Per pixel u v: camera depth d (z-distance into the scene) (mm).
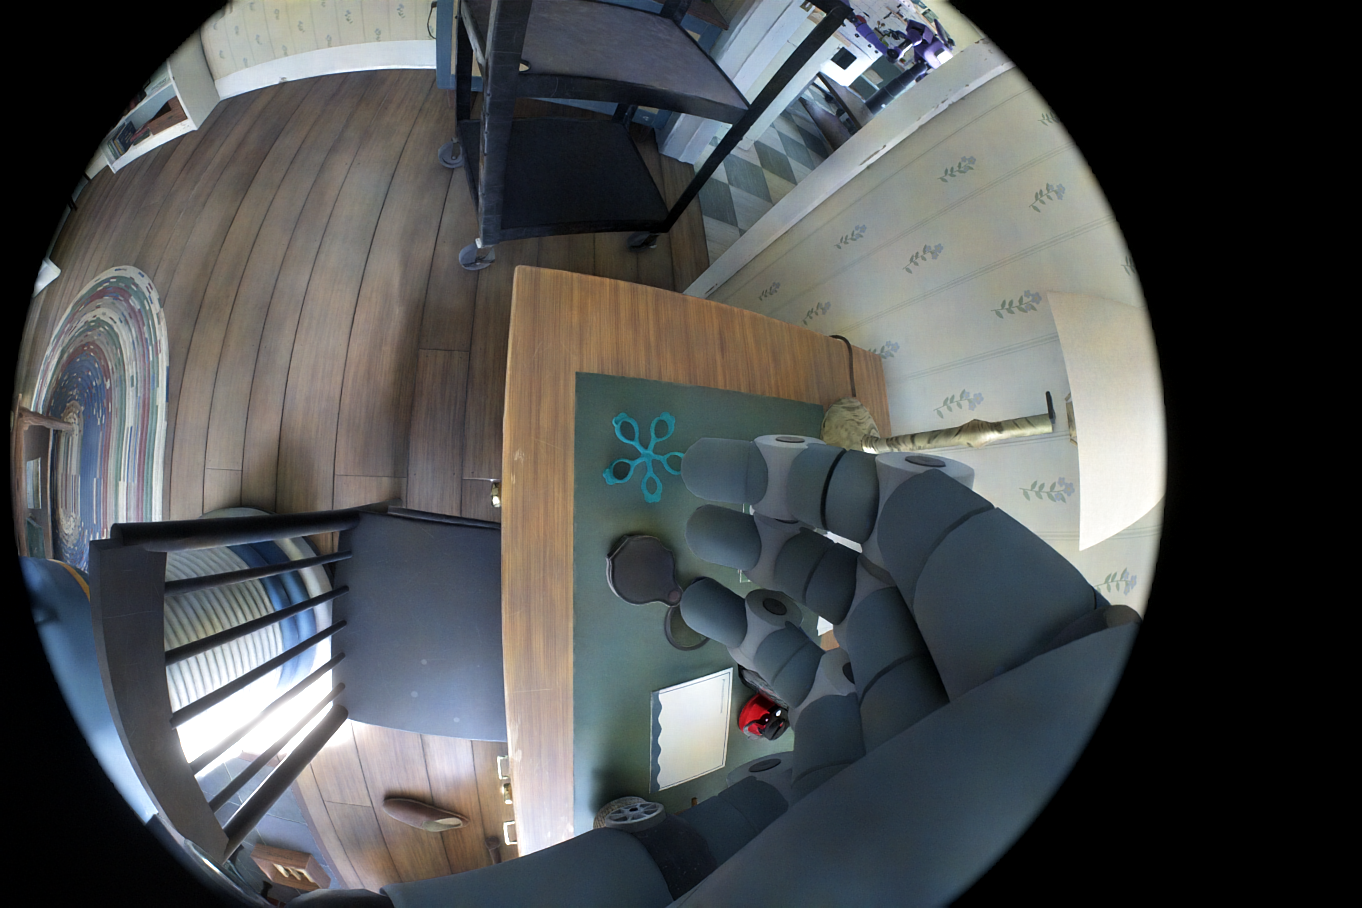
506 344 1068
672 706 320
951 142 279
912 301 442
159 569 155
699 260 1314
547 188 950
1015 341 279
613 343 342
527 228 913
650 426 343
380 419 942
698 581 140
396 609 514
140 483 654
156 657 138
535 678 290
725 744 334
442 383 1003
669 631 319
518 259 1105
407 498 945
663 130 1292
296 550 743
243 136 798
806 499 90
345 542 502
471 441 1012
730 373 380
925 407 437
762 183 1534
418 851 778
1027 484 271
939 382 410
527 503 304
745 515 127
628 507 329
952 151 285
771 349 403
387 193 998
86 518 524
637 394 342
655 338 356
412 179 1020
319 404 891
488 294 1066
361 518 514
